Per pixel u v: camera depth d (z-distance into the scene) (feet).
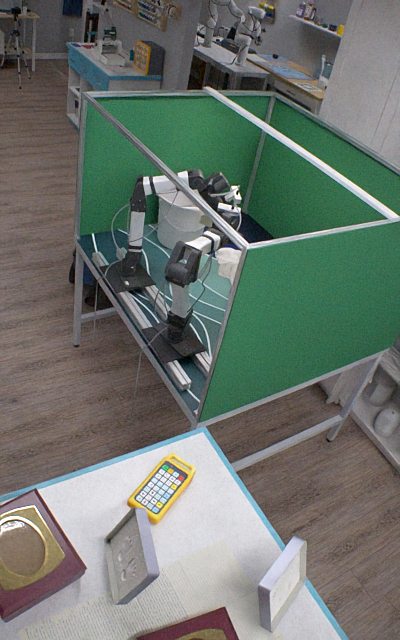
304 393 10.054
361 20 7.291
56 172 15.198
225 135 8.708
